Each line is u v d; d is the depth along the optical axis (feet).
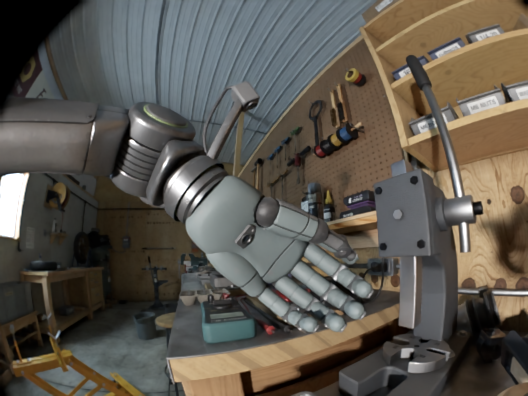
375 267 1.863
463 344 0.815
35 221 3.109
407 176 0.728
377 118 1.994
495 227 1.105
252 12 3.532
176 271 13.826
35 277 2.648
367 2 2.941
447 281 0.856
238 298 1.971
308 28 4.538
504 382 0.473
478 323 0.940
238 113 0.481
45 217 3.902
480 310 0.968
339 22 4.146
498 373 0.561
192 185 0.426
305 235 0.606
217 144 0.468
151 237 12.846
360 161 2.299
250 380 1.004
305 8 3.534
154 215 13.010
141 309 10.061
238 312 1.067
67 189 4.862
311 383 1.145
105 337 5.143
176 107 8.134
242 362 0.828
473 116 0.724
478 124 0.739
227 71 6.522
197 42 4.388
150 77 5.308
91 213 9.211
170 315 3.884
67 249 6.188
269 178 4.850
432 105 0.680
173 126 0.403
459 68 0.749
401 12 0.880
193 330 1.007
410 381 0.642
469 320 0.996
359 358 1.407
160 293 12.977
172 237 13.786
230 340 0.889
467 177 1.286
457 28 0.592
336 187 2.711
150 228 12.817
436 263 0.827
